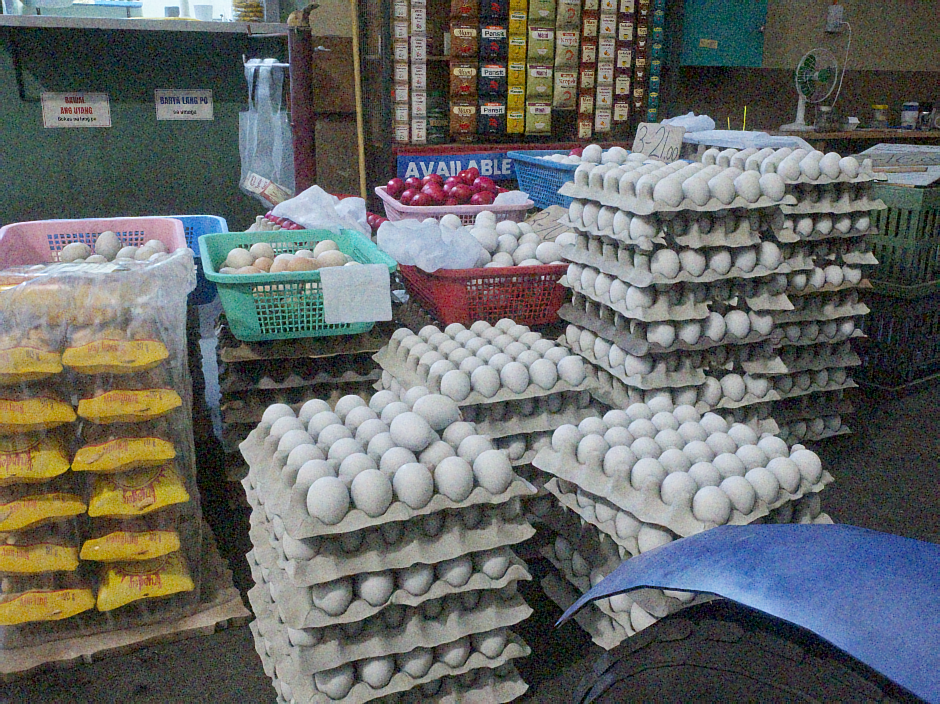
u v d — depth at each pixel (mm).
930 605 289
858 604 302
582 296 1594
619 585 426
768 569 344
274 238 1809
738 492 1079
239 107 3718
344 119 3896
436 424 1110
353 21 3695
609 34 3935
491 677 1114
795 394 1868
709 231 1413
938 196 2114
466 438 1076
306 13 2316
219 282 1439
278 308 1471
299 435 1079
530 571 1433
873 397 2240
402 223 1576
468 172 2203
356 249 1776
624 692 458
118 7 5297
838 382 1919
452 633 1059
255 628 1238
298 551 974
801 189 1759
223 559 1422
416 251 1550
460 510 1026
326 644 1009
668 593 1116
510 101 3844
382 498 969
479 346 1477
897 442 1963
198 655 1216
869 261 1855
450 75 3713
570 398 1413
